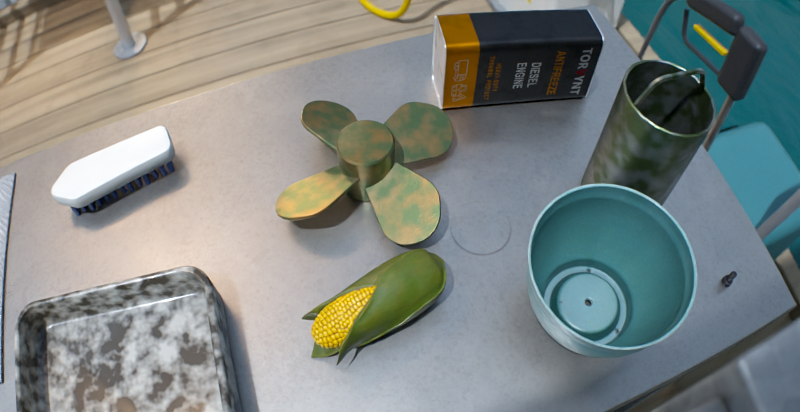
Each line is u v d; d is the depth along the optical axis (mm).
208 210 633
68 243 611
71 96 1820
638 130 496
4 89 1866
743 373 187
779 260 1403
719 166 1049
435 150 643
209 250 607
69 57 1931
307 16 1981
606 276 585
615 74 742
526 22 634
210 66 1861
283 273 594
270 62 1862
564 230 560
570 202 528
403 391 532
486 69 646
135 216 629
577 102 714
